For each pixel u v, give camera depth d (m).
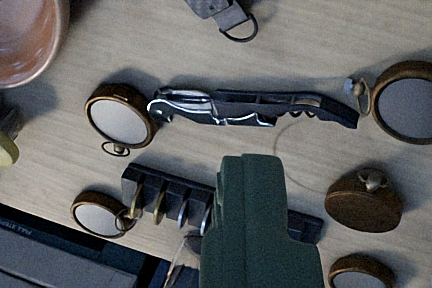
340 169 0.366
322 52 0.309
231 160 0.105
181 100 0.362
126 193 0.430
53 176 0.476
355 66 0.308
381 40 0.292
